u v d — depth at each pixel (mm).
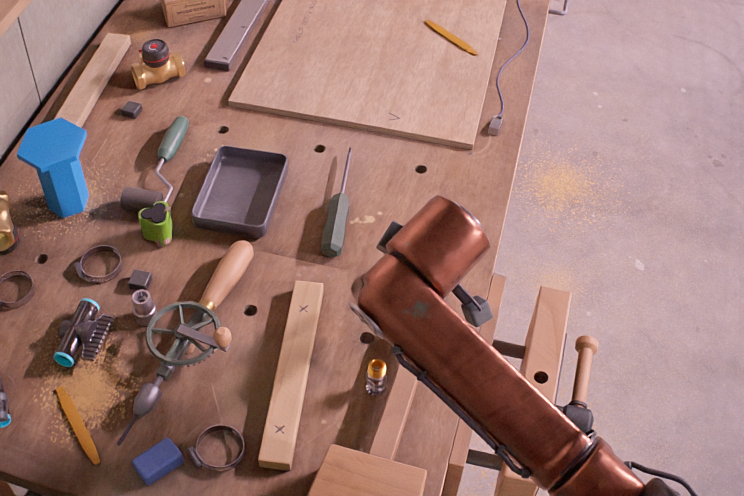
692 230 2408
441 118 1452
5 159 1430
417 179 1381
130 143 1419
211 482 1058
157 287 1239
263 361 1169
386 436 1061
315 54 1549
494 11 1646
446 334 840
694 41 2963
